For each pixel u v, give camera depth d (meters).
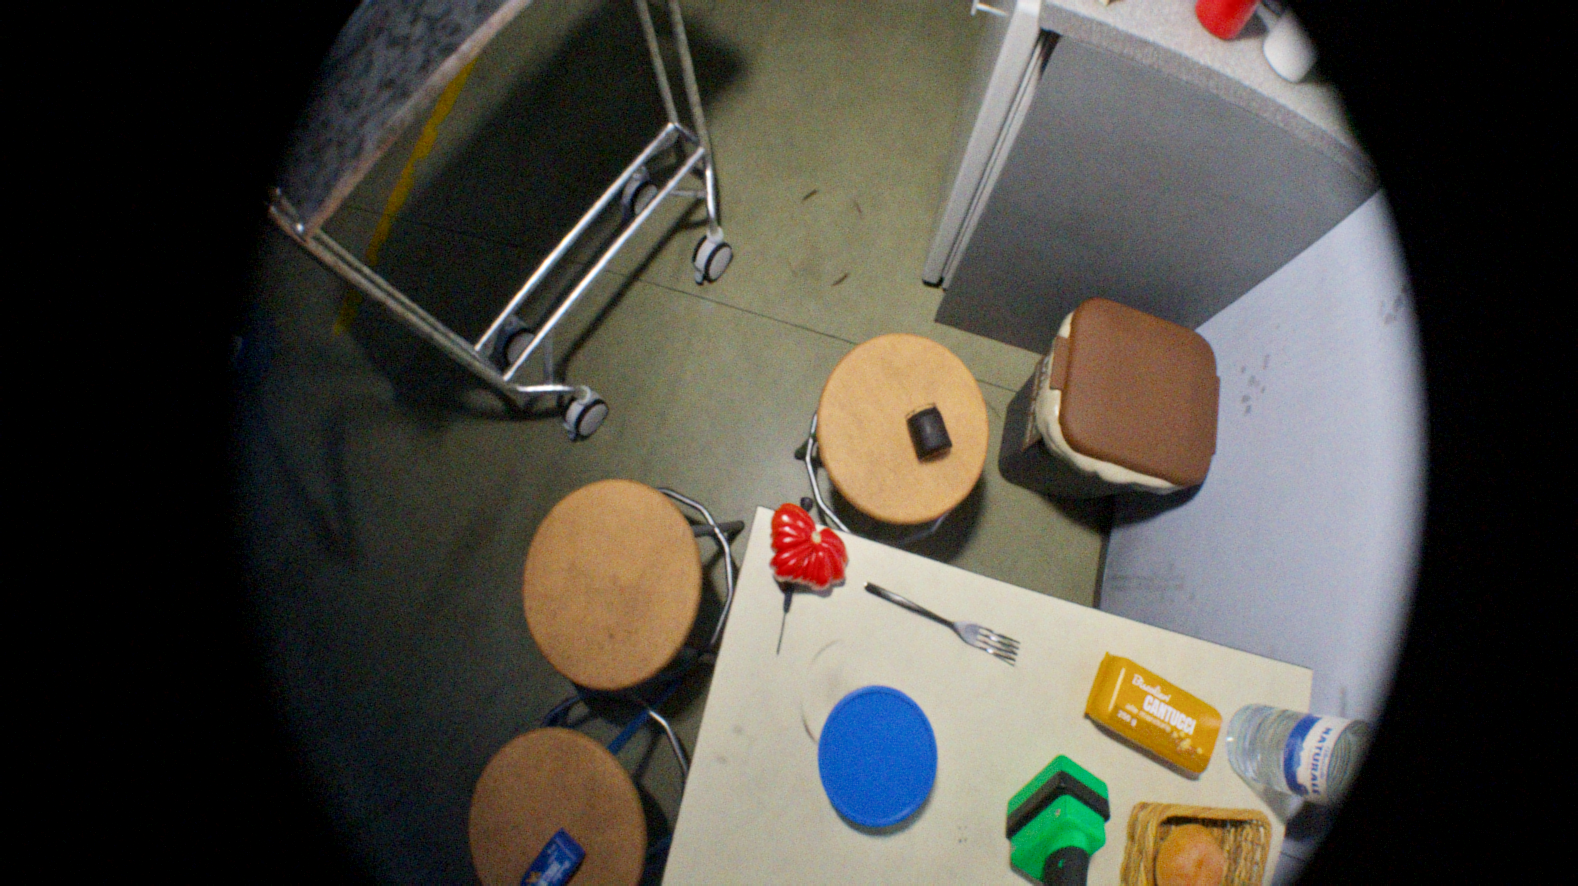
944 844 0.589
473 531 1.380
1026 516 1.423
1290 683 0.629
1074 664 0.632
